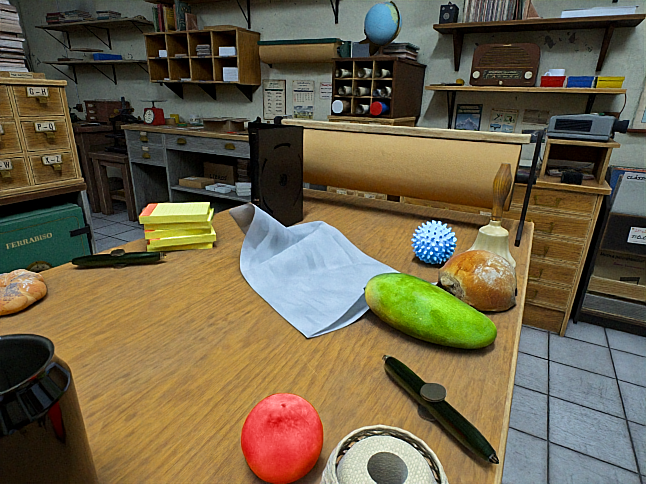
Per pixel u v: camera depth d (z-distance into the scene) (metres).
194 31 3.141
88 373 0.365
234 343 0.415
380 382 0.364
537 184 1.971
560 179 2.031
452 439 0.306
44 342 0.215
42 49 4.548
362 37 2.820
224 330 0.437
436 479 0.239
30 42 4.613
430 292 0.415
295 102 3.223
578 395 1.727
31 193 1.476
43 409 0.190
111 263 0.577
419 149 0.776
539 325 2.225
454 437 0.308
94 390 0.344
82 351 0.395
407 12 2.634
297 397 0.278
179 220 0.629
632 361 1.967
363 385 0.360
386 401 0.342
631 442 1.495
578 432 1.533
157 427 0.308
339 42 2.801
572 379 1.826
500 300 0.476
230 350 0.403
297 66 3.123
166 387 0.350
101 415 0.318
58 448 0.200
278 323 0.453
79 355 0.389
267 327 0.445
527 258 0.663
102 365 0.376
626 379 1.837
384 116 2.308
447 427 0.302
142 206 3.702
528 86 2.238
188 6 3.282
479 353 0.410
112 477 0.268
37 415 0.187
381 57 2.209
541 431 1.533
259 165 0.668
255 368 0.378
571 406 1.664
